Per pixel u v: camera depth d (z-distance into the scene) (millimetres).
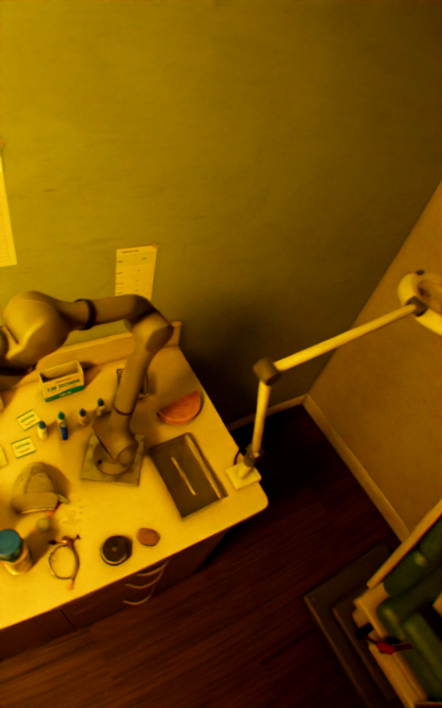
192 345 1405
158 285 1103
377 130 1050
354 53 836
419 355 1643
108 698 1311
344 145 1038
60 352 1085
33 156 700
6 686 1262
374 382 1894
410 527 1880
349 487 2097
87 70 634
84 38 594
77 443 1026
